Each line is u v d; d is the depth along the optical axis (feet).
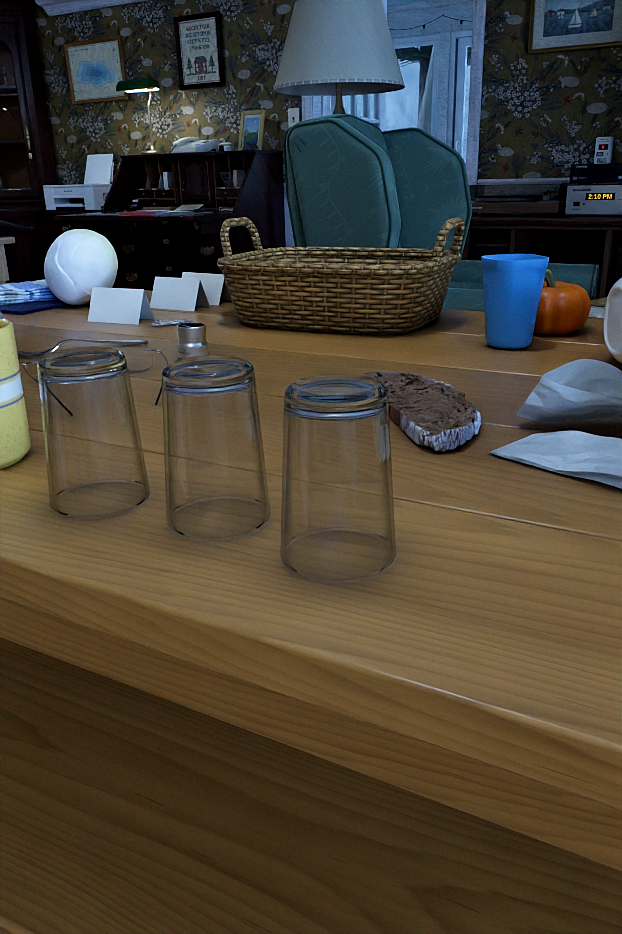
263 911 1.776
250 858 1.915
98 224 14.181
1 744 2.324
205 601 1.197
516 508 1.498
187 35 14.174
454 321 3.374
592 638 1.078
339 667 1.043
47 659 2.731
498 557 1.310
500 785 1.263
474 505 1.516
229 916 1.766
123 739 2.332
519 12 11.473
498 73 11.887
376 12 8.050
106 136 15.898
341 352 2.842
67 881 1.864
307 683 1.083
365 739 1.378
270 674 1.114
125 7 14.686
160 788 2.141
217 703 1.546
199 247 13.561
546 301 2.957
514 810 1.266
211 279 3.984
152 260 14.167
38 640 1.786
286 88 8.954
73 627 1.701
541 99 11.714
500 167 12.328
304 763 2.219
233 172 13.901
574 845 1.230
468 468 1.705
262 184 13.578
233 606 1.181
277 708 1.464
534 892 1.806
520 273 2.675
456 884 1.831
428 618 1.137
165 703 2.487
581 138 11.624
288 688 1.105
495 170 12.380
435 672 1.014
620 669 1.010
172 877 1.868
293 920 1.753
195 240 13.553
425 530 1.416
